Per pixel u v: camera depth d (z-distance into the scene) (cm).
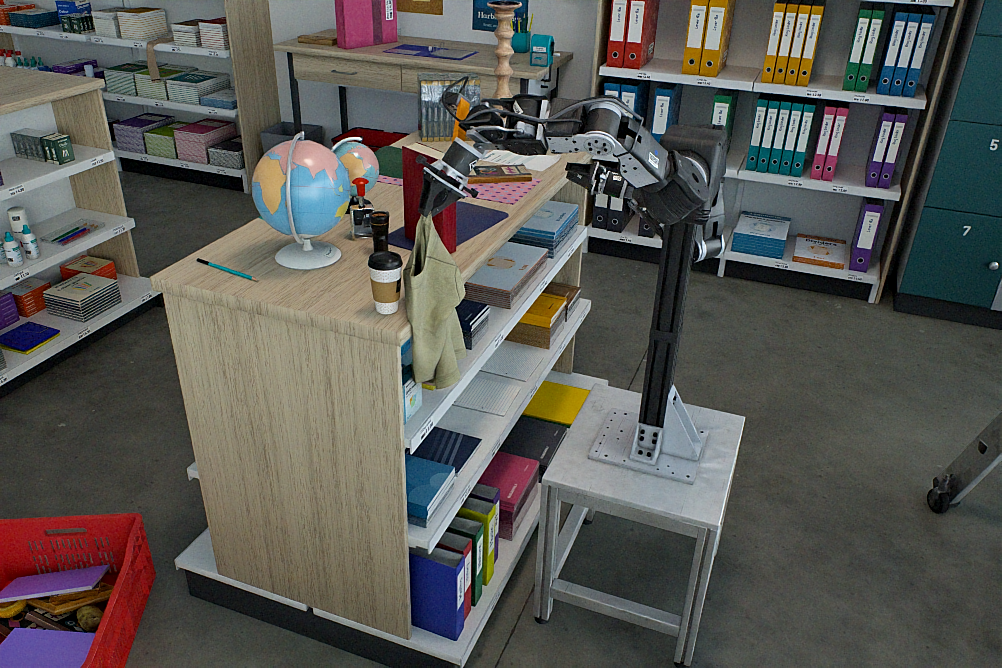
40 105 324.5
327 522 184.2
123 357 322.2
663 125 379.7
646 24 366.8
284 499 186.0
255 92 469.4
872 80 365.0
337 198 165.9
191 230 434.6
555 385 289.3
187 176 496.9
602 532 243.6
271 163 162.3
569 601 205.8
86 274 335.8
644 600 221.3
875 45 334.4
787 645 209.5
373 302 160.5
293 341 162.6
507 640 208.6
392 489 171.6
